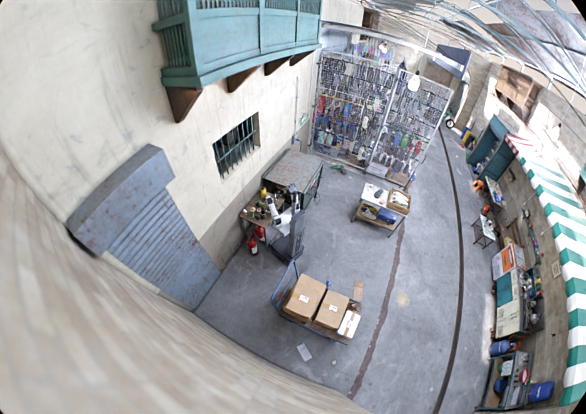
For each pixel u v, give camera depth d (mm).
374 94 3475
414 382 2031
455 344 2309
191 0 637
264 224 3004
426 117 3254
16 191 325
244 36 1149
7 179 267
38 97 388
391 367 2264
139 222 1438
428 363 2198
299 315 2152
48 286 267
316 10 1766
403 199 3312
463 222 4059
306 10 1606
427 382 1980
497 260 3037
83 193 893
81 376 149
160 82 1123
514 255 2492
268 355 2468
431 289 3055
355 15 4278
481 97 5805
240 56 1221
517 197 3215
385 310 2886
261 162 3155
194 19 738
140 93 1024
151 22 775
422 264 3396
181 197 1850
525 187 2911
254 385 887
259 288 3139
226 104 1892
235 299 2998
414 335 2557
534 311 1546
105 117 866
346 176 4884
